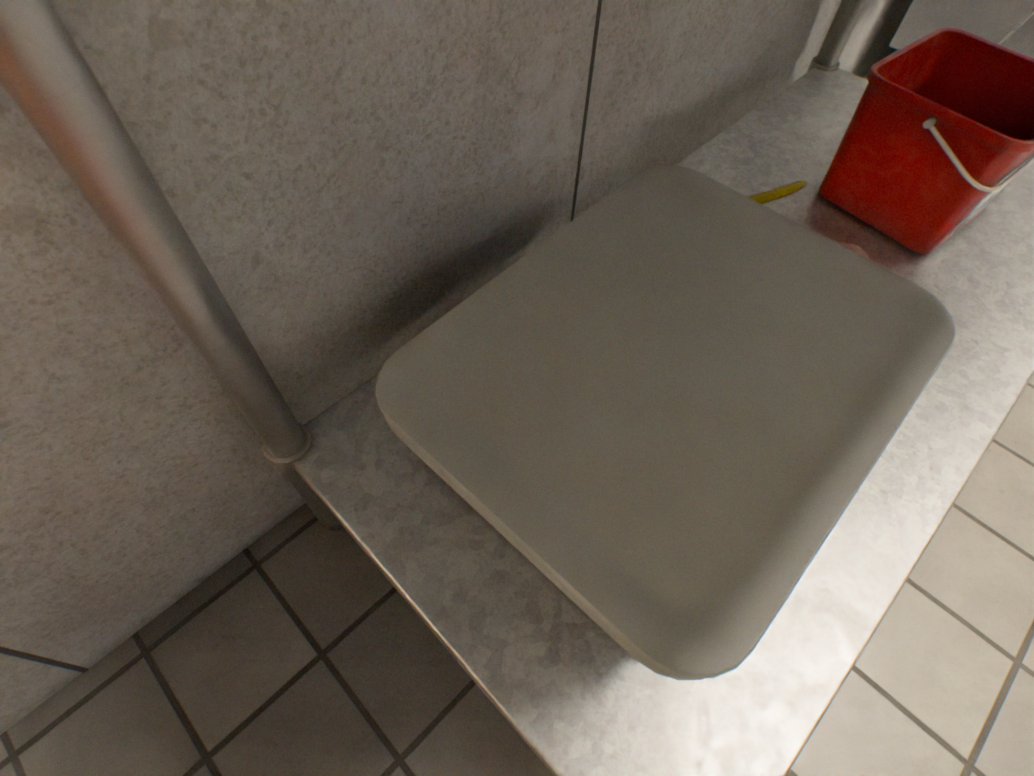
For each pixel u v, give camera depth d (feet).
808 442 1.506
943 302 2.472
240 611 2.429
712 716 1.586
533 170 2.387
